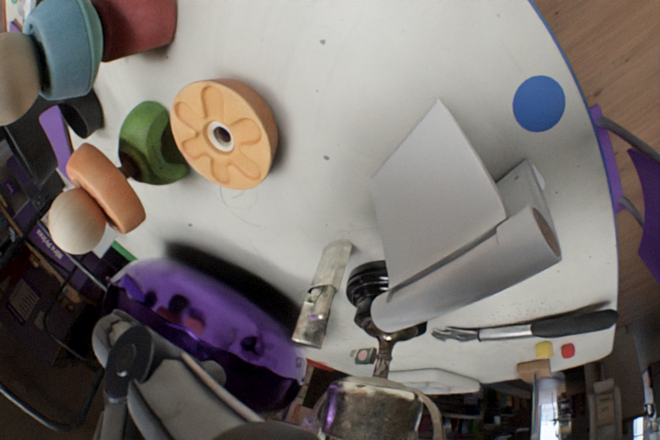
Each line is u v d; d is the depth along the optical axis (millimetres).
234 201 212
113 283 205
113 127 183
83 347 2115
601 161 95
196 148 150
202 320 208
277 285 318
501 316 241
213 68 124
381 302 110
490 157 123
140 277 216
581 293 178
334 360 606
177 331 189
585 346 268
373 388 147
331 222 197
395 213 125
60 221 92
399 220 121
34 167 106
